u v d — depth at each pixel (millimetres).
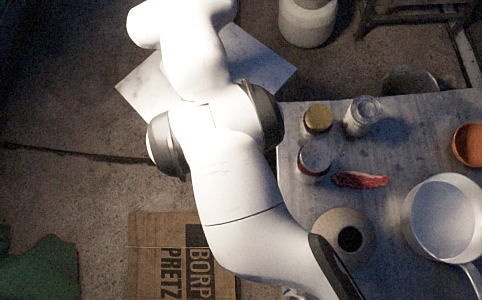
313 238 354
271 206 366
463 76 1748
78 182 1416
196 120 476
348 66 1819
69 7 2104
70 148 1522
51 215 1303
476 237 630
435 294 581
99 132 1586
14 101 1669
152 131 470
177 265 1181
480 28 1946
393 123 846
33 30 1986
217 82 510
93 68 1822
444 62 1810
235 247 335
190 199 1396
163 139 455
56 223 1282
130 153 1525
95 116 1641
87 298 1098
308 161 674
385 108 874
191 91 501
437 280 598
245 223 344
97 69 1818
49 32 1977
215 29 626
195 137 456
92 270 1168
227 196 360
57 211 1317
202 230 1280
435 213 688
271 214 359
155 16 712
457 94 887
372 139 822
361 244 599
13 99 1676
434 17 1781
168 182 1443
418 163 774
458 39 1903
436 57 1833
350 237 665
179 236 1260
